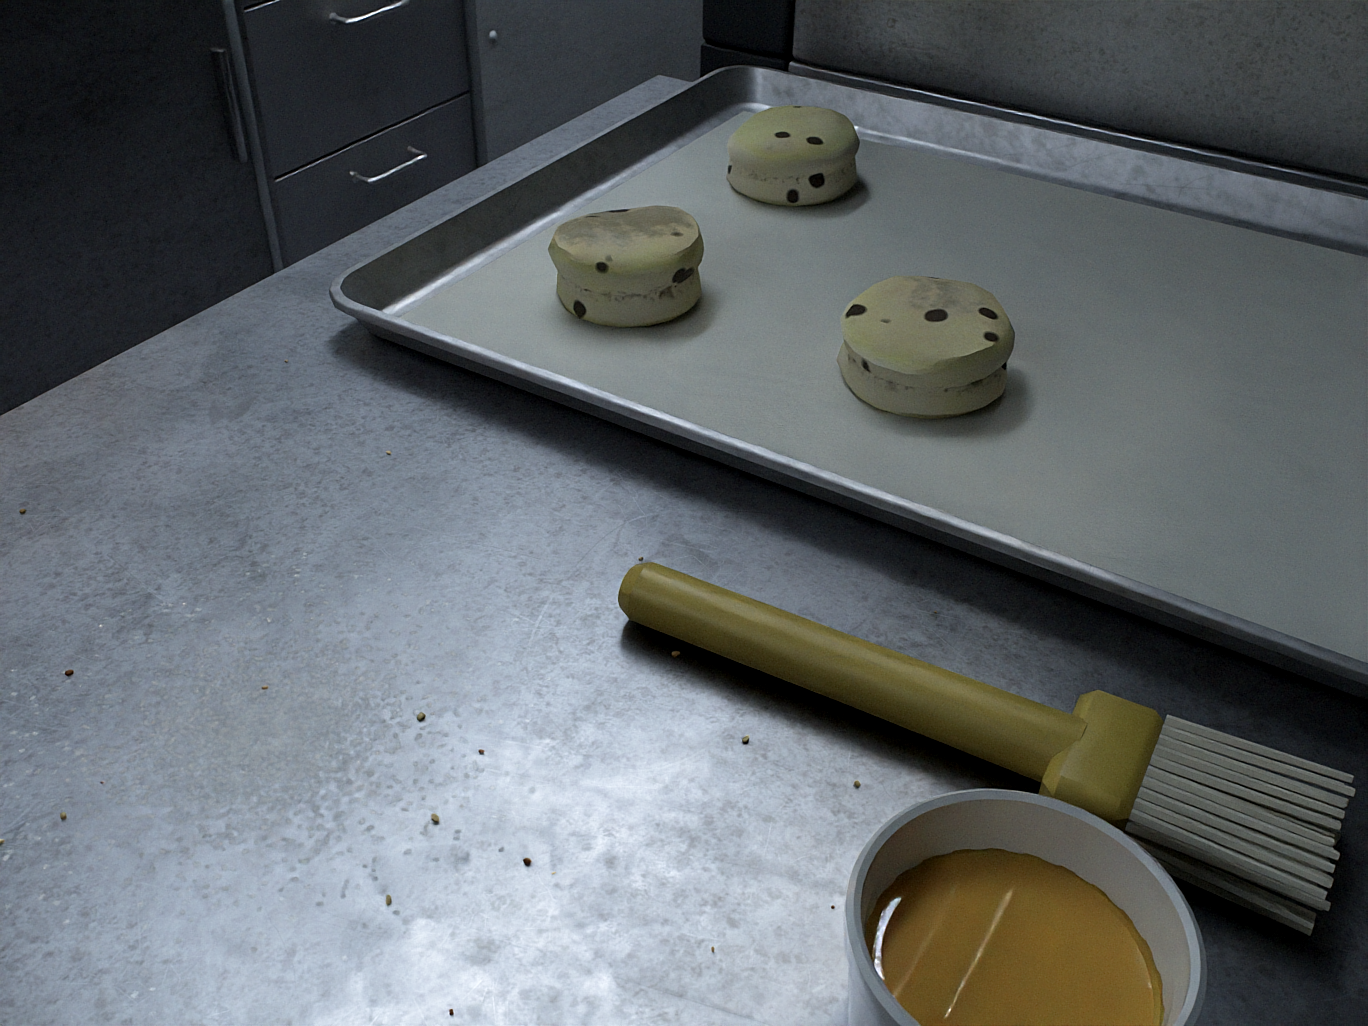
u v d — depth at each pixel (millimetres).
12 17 1562
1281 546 427
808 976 302
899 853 290
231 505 442
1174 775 330
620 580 413
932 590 411
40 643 387
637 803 342
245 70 1854
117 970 302
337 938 309
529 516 439
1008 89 696
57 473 455
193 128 1832
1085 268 582
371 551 423
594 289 527
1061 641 393
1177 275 578
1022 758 340
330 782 347
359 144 2083
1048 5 664
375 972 302
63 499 443
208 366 513
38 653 384
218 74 1829
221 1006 295
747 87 736
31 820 336
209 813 338
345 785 346
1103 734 338
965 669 383
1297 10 605
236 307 550
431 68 2165
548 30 2368
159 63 1752
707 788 346
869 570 418
